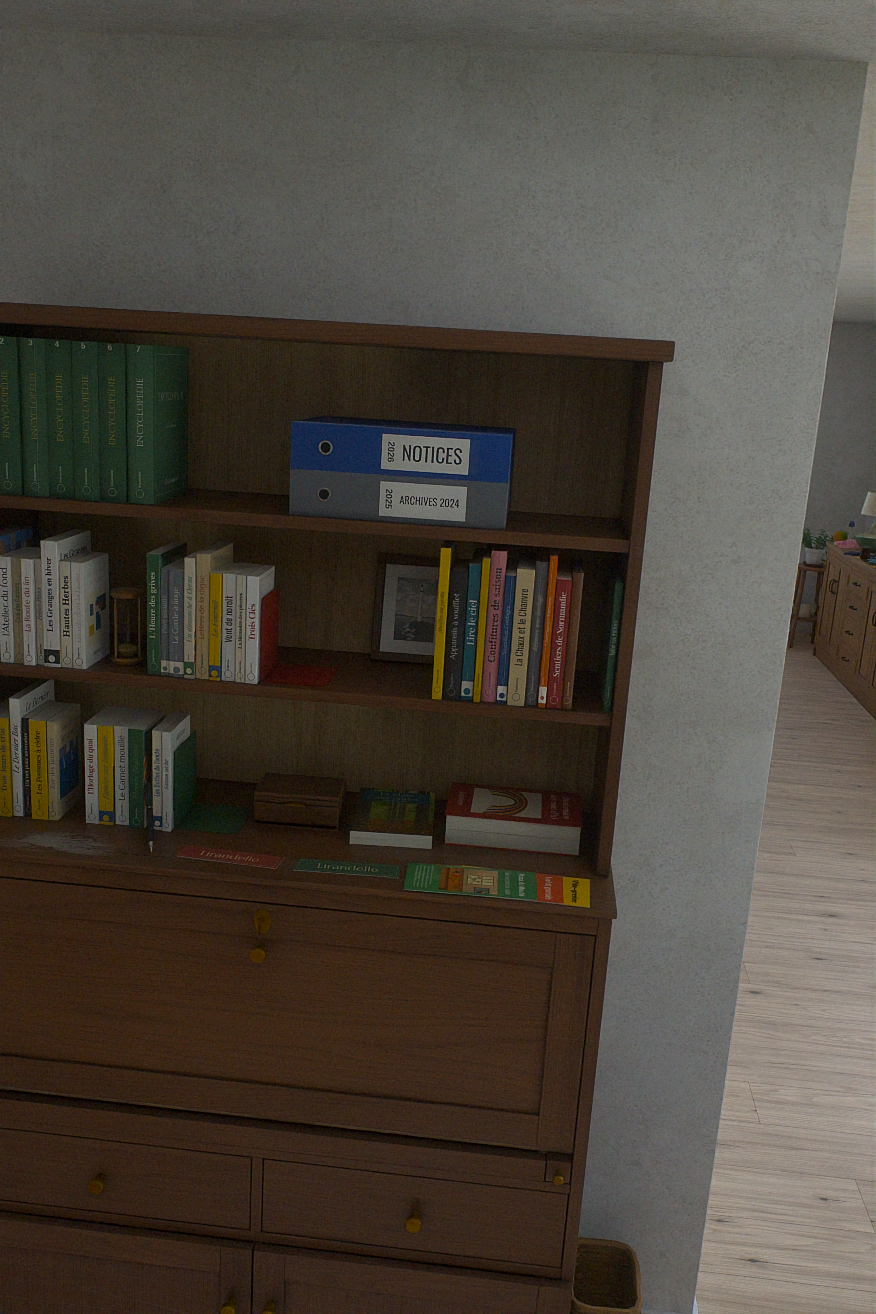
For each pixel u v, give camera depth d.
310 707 2.127
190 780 2.015
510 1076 1.842
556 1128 1.851
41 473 1.810
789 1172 2.975
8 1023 1.909
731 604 2.027
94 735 1.907
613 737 1.803
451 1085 1.857
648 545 2.016
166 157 1.932
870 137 2.329
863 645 7.460
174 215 1.954
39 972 1.879
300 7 1.690
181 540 2.072
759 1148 3.061
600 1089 2.294
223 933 1.821
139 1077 1.904
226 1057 1.884
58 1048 1.912
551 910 1.748
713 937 2.189
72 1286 2.009
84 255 1.985
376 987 1.825
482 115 1.868
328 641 2.092
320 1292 1.961
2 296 2.017
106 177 1.950
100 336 1.995
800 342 1.908
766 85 1.817
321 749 2.146
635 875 2.173
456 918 1.775
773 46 1.742
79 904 1.833
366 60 1.865
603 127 1.855
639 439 1.707
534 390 1.946
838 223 1.857
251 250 1.956
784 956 4.098
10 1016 1.905
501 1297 1.920
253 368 1.983
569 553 2.010
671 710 2.086
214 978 1.850
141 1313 2.009
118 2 1.720
